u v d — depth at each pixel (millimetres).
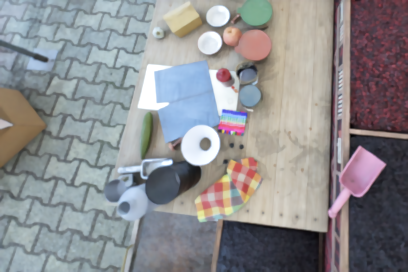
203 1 1027
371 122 743
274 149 853
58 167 1583
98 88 1718
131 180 790
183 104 904
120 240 1452
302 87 909
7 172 1590
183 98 910
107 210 1500
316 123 871
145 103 914
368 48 757
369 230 629
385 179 666
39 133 1649
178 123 888
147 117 862
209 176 837
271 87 914
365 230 638
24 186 1559
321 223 785
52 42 1836
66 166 1582
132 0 1905
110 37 1826
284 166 836
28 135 1586
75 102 1698
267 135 867
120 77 1734
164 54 969
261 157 847
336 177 769
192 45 974
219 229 846
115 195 789
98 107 1681
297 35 967
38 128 1611
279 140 860
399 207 632
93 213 1499
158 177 721
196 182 798
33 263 1438
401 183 656
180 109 899
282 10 1000
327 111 881
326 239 816
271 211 800
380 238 620
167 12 1020
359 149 649
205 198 802
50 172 1576
